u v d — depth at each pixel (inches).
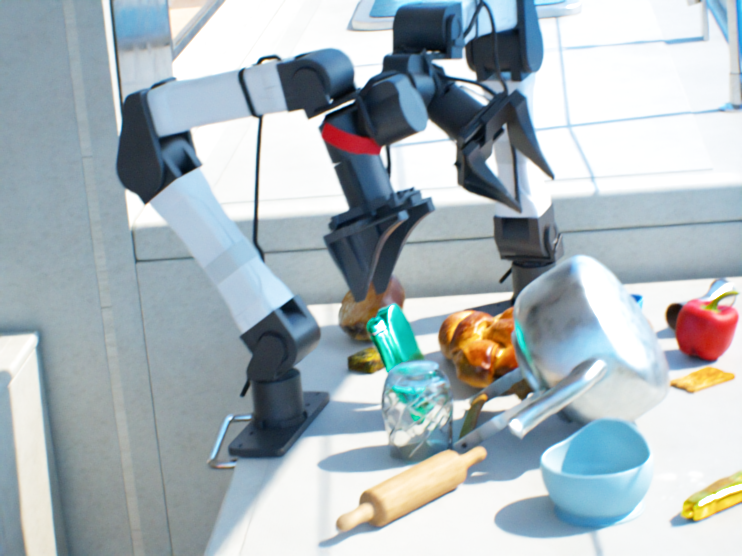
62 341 122.95
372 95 92.53
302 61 92.78
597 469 88.98
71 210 120.63
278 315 97.22
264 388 98.71
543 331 92.37
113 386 123.55
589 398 92.12
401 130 92.20
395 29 99.75
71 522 126.21
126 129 97.04
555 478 85.40
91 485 125.43
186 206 97.76
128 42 122.36
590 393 91.96
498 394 99.97
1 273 122.01
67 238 121.13
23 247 121.46
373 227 92.49
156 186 97.27
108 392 123.66
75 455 124.95
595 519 85.77
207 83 95.58
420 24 99.17
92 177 120.00
